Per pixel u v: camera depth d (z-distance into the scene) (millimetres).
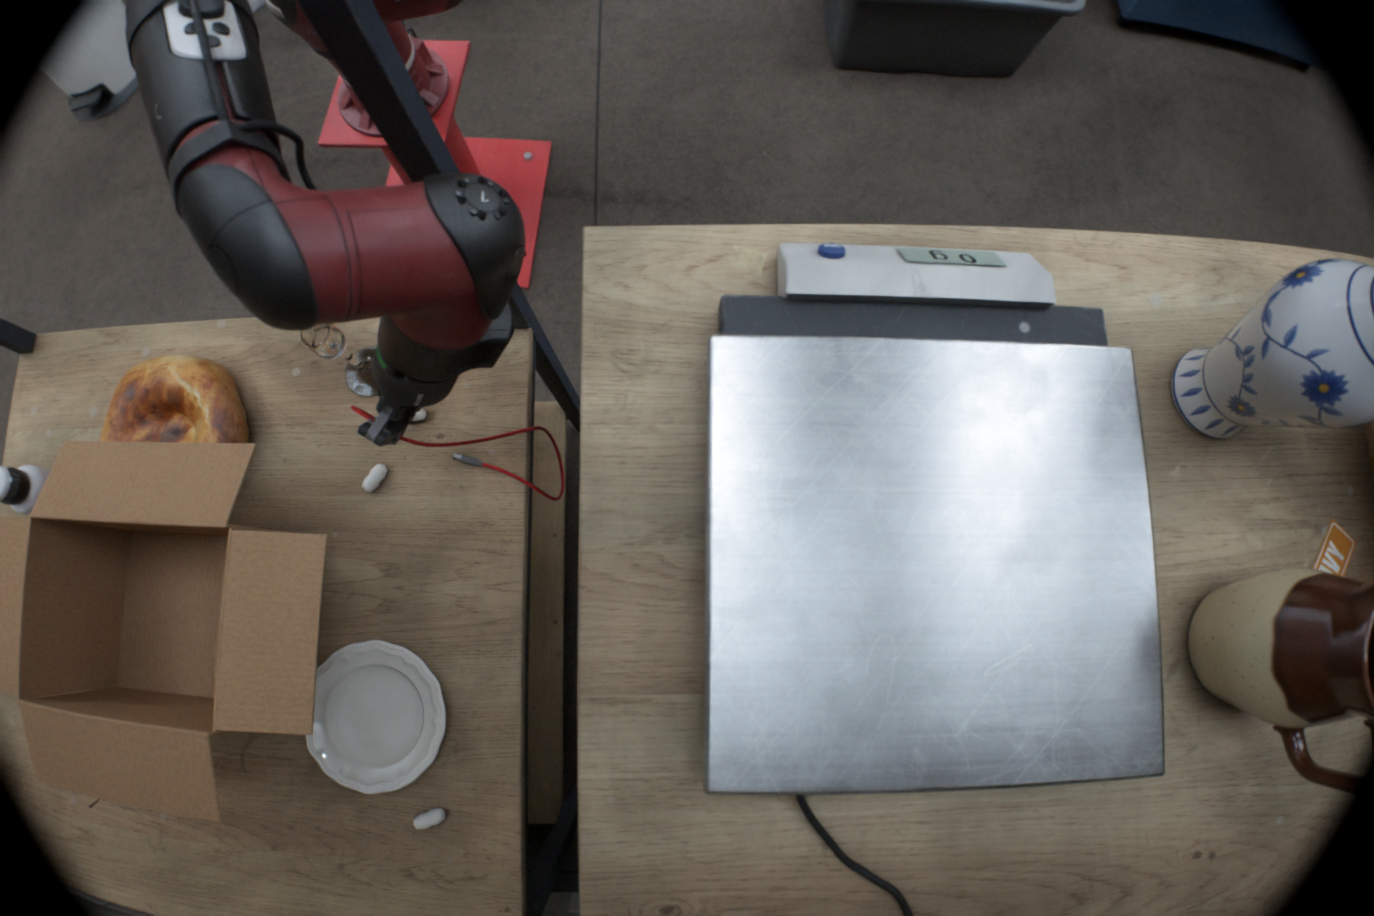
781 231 568
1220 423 513
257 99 387
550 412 1279
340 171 1555
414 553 779
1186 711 492
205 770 576
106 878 691
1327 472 532
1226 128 1618
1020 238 570
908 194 1553
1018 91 1619
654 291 556
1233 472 531
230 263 358
